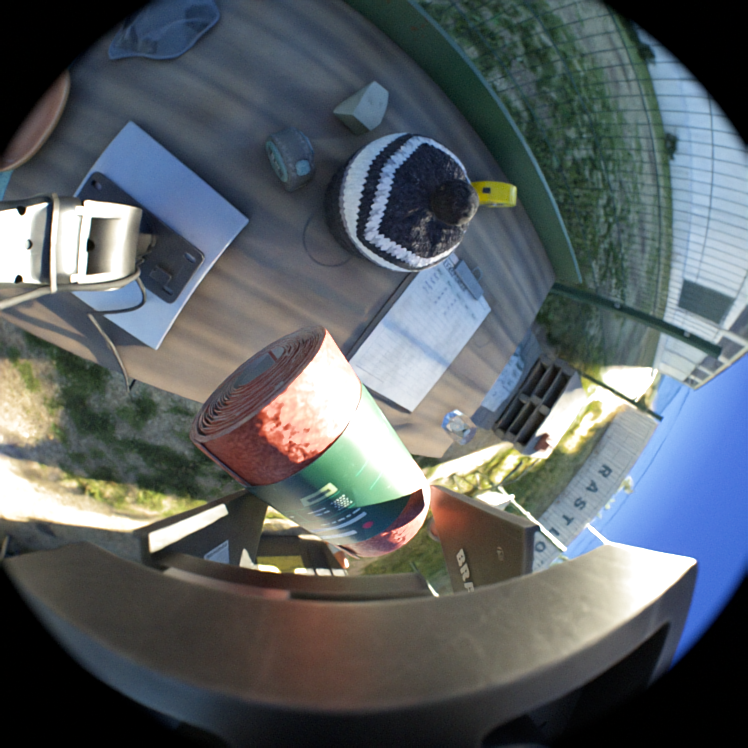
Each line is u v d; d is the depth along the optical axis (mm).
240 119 211
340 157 289
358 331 423
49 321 183
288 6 137
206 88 170
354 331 420
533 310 643
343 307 393
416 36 194
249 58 169
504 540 51
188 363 314
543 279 610
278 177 269
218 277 291
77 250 93
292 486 69
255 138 232
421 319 467
